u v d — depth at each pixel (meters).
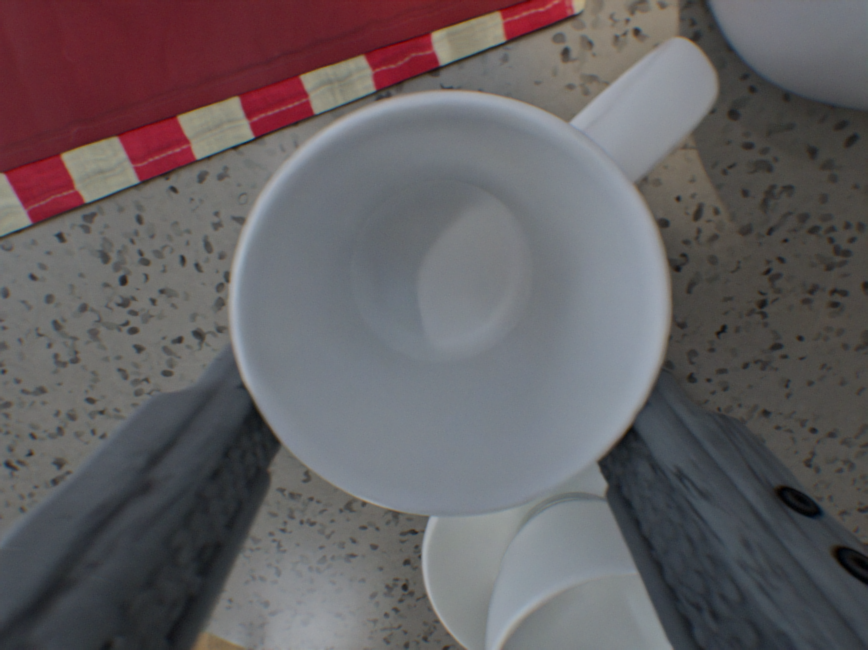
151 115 0.144
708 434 0.064
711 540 0.052
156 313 0.166
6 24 0.137
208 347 0.170
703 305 0.162
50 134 0.146
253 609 0.207
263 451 0.086
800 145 0.146
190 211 0.155
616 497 0.080
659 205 0.152
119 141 0.147
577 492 0.177
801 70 0.104
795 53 0.100
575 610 0.178
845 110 0.143
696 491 0.056
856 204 0.151
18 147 0.147
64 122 0.145
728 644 0.051
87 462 0.056
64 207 0.153
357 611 0.206
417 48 0.138
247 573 0.201
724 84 0.141
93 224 0.157
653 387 0.077
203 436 0.062
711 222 0.154
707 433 0.064
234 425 0.067
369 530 0.193
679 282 0.160
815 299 0.161
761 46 0.108
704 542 0.057
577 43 0.139
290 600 0.205
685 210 0.153
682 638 0.058
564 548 0.128
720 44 0.138
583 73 0.141
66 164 0.149
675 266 0.158
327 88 0.141
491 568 0.188
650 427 0.069
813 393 0.172
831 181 0.149
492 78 0.142
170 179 0.152
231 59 0.139
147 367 0.173
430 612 0.206
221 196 0.154
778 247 0.156
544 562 0.128
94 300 0.165
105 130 0.145
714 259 0.157
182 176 0.152
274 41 0.137
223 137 0.146
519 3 0.134
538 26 0.136
